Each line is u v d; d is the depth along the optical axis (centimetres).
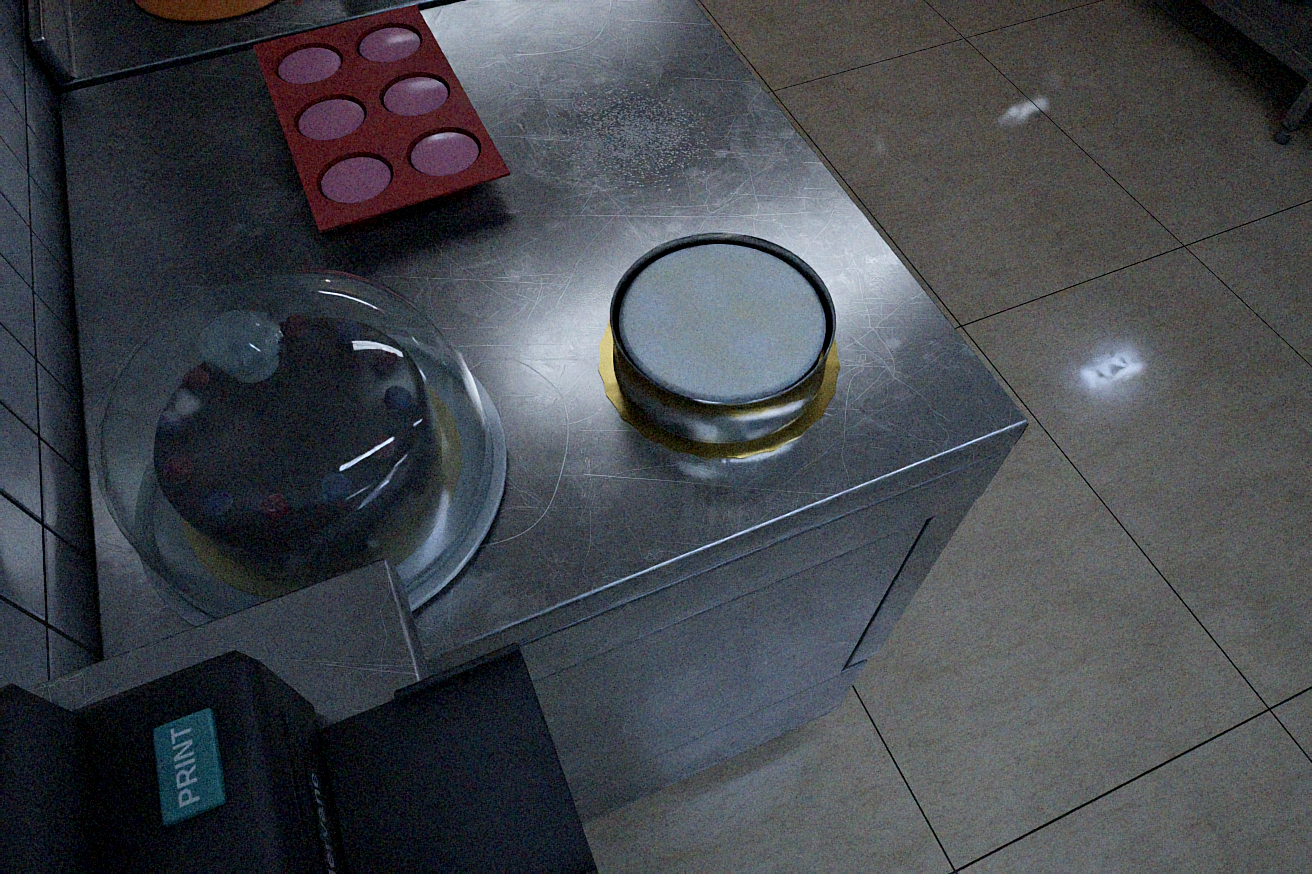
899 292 75.0
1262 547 160.3
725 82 91.3
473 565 61.1
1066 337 187.8
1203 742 141.3
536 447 66.5
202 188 82.6
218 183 82.9
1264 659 148.7
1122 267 199.1
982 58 243.0
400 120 82.5
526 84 91.2
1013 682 146.7
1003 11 255.6
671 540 62.1
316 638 39.6
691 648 78.9
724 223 79.7
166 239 78.8
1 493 55.1
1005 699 145.1
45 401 65.4
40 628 53.9
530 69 92.6
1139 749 140.7
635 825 134.7
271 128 87.4
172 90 90.8
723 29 251.0
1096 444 172.7
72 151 85.5
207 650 39.3
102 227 79.7
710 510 63.4
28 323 67.3
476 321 73.4
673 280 68.9
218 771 28.9
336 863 32.6
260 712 30.9
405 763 35.4
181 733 29.5
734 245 72.2
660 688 85.2
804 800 136.6
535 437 67.0
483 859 33.4
